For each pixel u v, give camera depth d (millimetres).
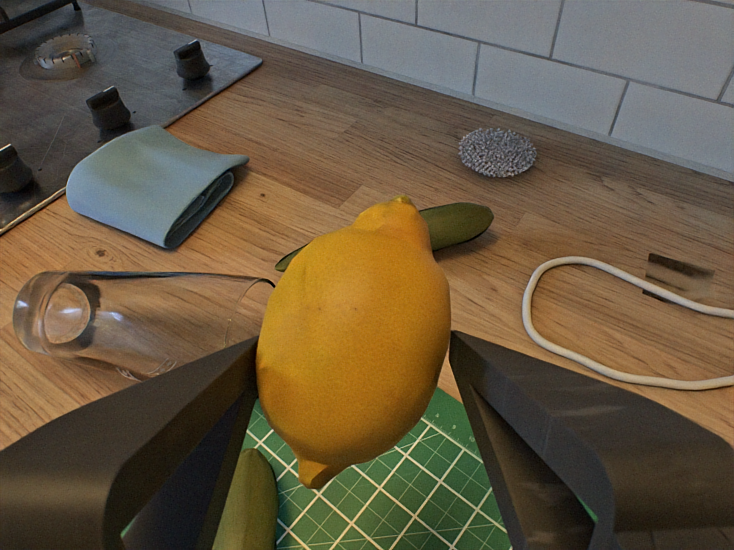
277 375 119
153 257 443
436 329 122
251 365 132
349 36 622
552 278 409
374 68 629
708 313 378
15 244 461
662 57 446
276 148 537
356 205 475
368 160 517
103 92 542
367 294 115
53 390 363
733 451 72
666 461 71
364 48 621
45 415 351
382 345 114
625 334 373
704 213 449
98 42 698
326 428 116
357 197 482
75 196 459
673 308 386
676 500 69
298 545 289
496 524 292
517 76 534
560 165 500
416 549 285
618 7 441
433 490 305
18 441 77
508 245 434
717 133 461
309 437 119
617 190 473
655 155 501
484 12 510
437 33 553
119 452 74
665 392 342
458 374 138
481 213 406
